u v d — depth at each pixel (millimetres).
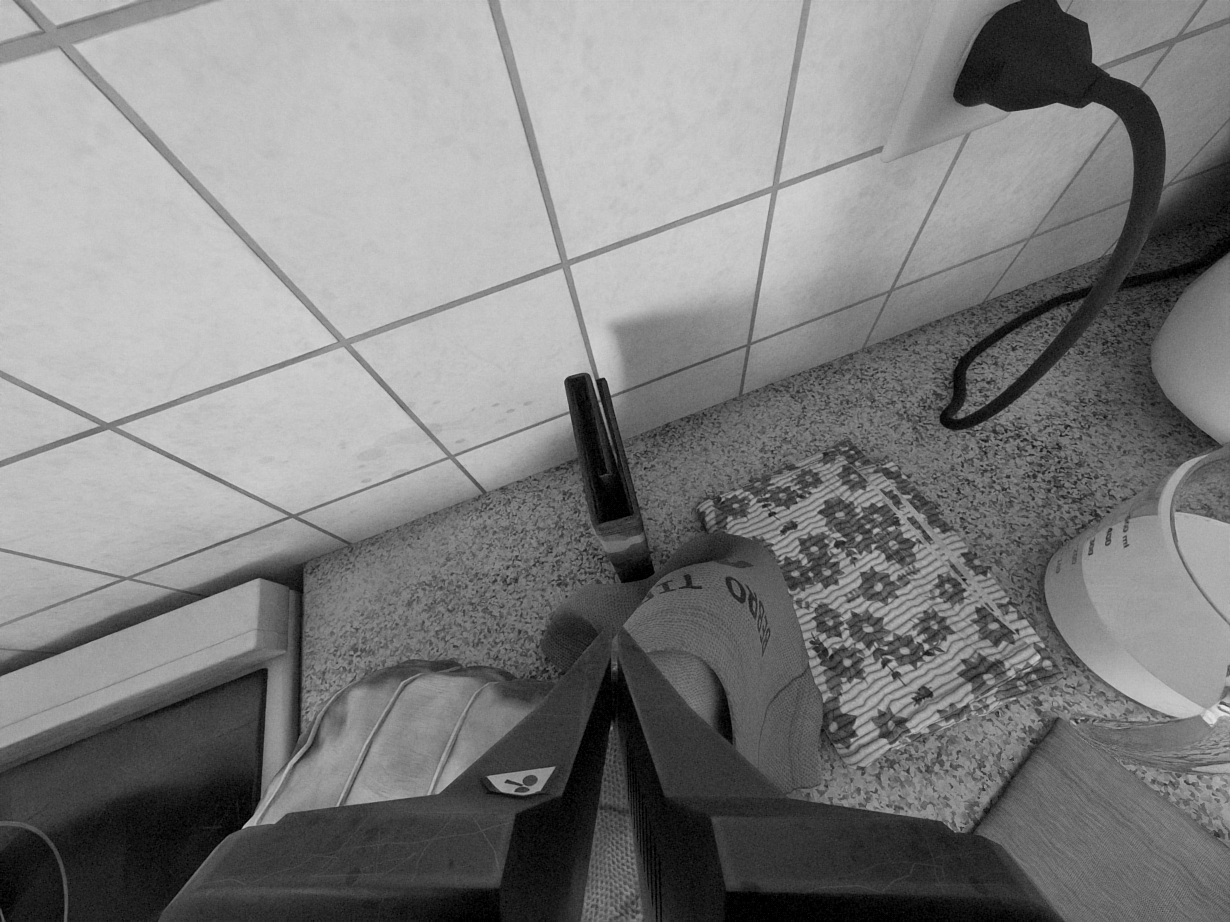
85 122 128
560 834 61
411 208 172
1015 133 242
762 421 348
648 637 149
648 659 99
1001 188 272
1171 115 272
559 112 163
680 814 53
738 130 191
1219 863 203
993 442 314
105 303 164
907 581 266
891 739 229
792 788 229
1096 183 299
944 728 241
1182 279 356
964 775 231
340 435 253
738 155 199
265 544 311
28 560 251
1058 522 283
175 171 142
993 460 308
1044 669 245
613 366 283
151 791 275
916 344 362
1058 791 220
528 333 239
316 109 141
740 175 207
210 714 292
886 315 341
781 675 228
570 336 251
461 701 190
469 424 282
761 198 221
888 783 234
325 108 142
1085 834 212
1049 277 375
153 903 248
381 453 276
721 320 283
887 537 279
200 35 122
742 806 51
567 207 192
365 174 159
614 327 257
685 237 224
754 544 255
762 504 302
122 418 202
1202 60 246
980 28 184
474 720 183
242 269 170
